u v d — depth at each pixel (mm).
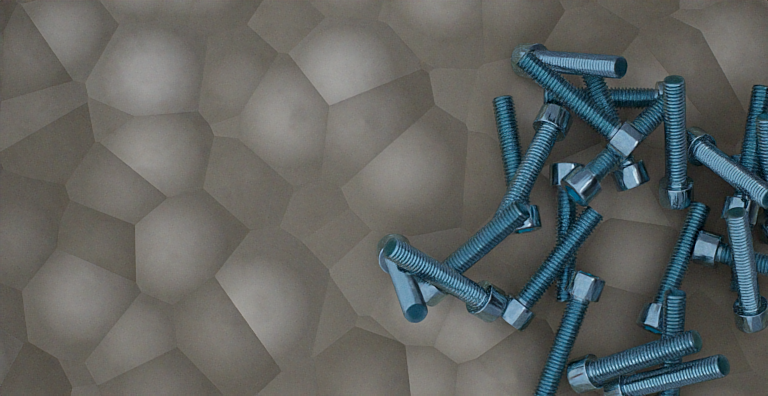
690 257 336
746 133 331
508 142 338
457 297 326
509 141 338
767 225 337
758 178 320
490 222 321
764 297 333
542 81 322
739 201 327
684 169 336
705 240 332
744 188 321
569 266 334
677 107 326
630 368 321
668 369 321
